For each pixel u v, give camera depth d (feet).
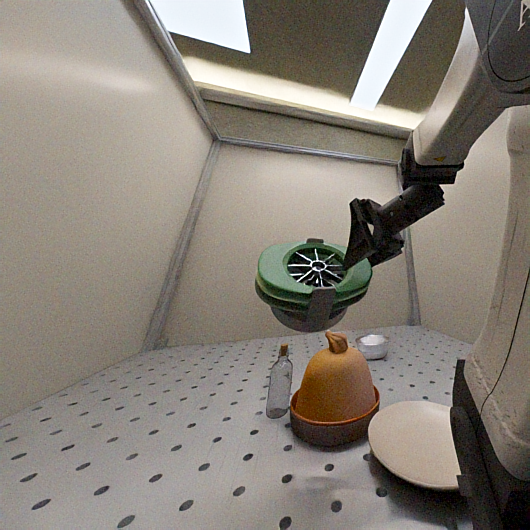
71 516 0.706
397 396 1.364
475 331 2.297
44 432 1.101
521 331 0.363
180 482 0.816
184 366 1.895
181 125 2.603
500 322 0.418
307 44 5.492
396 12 4.791
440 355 2.035
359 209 1.198
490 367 0.437
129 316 2.092
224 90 6.609
